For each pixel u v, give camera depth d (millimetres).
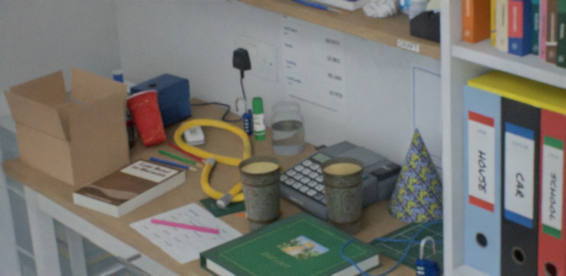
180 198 2539
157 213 2481
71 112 2562
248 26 2846
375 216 2409
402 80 2493
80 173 2628
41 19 3154
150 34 3186
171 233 2396
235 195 2488
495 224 1982
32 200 2771
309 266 2178
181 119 2918
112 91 2699
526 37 1828
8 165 2751
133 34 3252
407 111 2509
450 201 2007
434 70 2412
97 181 2580
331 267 2170
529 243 1935
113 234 2446
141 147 2798
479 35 1904
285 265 2187
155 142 2778
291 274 2156
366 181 2430
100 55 3296
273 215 2355
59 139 2608
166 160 2704
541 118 1840
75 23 3222
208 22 2967
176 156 2722
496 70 1972
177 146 2773
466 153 1986
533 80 1921
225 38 2931
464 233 2049
